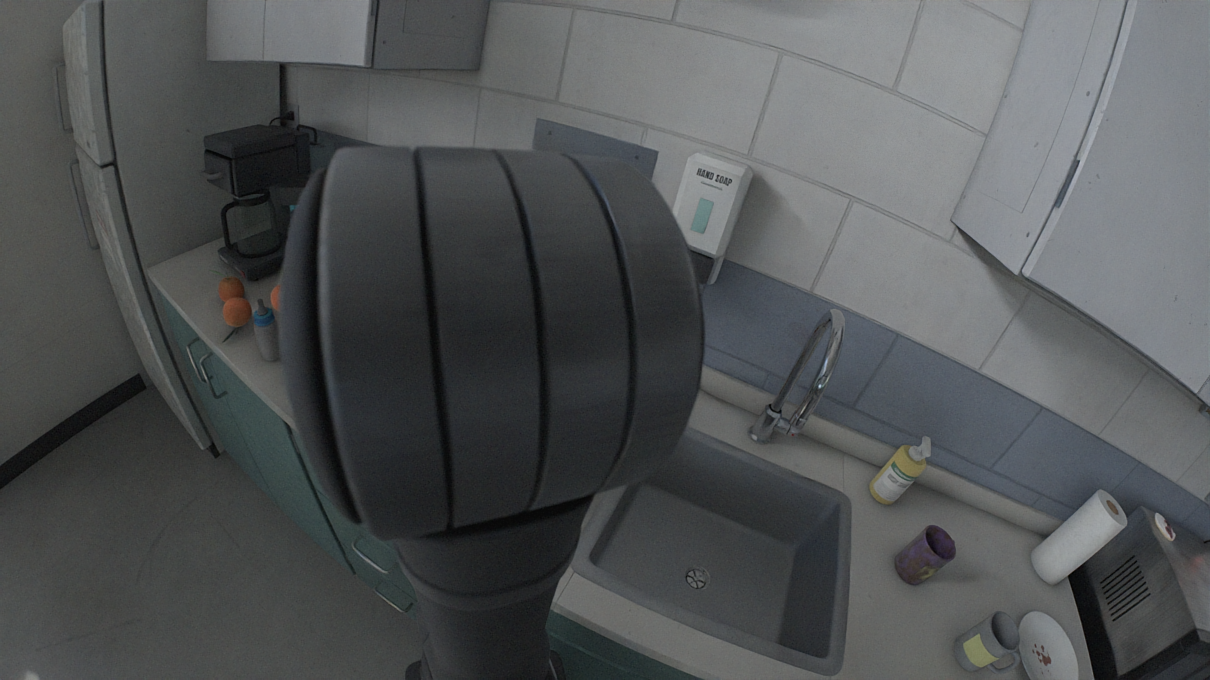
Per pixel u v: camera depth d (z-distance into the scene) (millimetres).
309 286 66
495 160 93
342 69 1007
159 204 872
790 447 890
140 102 692
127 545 923
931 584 631
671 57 711
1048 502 734
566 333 82
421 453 72
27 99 580
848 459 890
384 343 66
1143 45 196
